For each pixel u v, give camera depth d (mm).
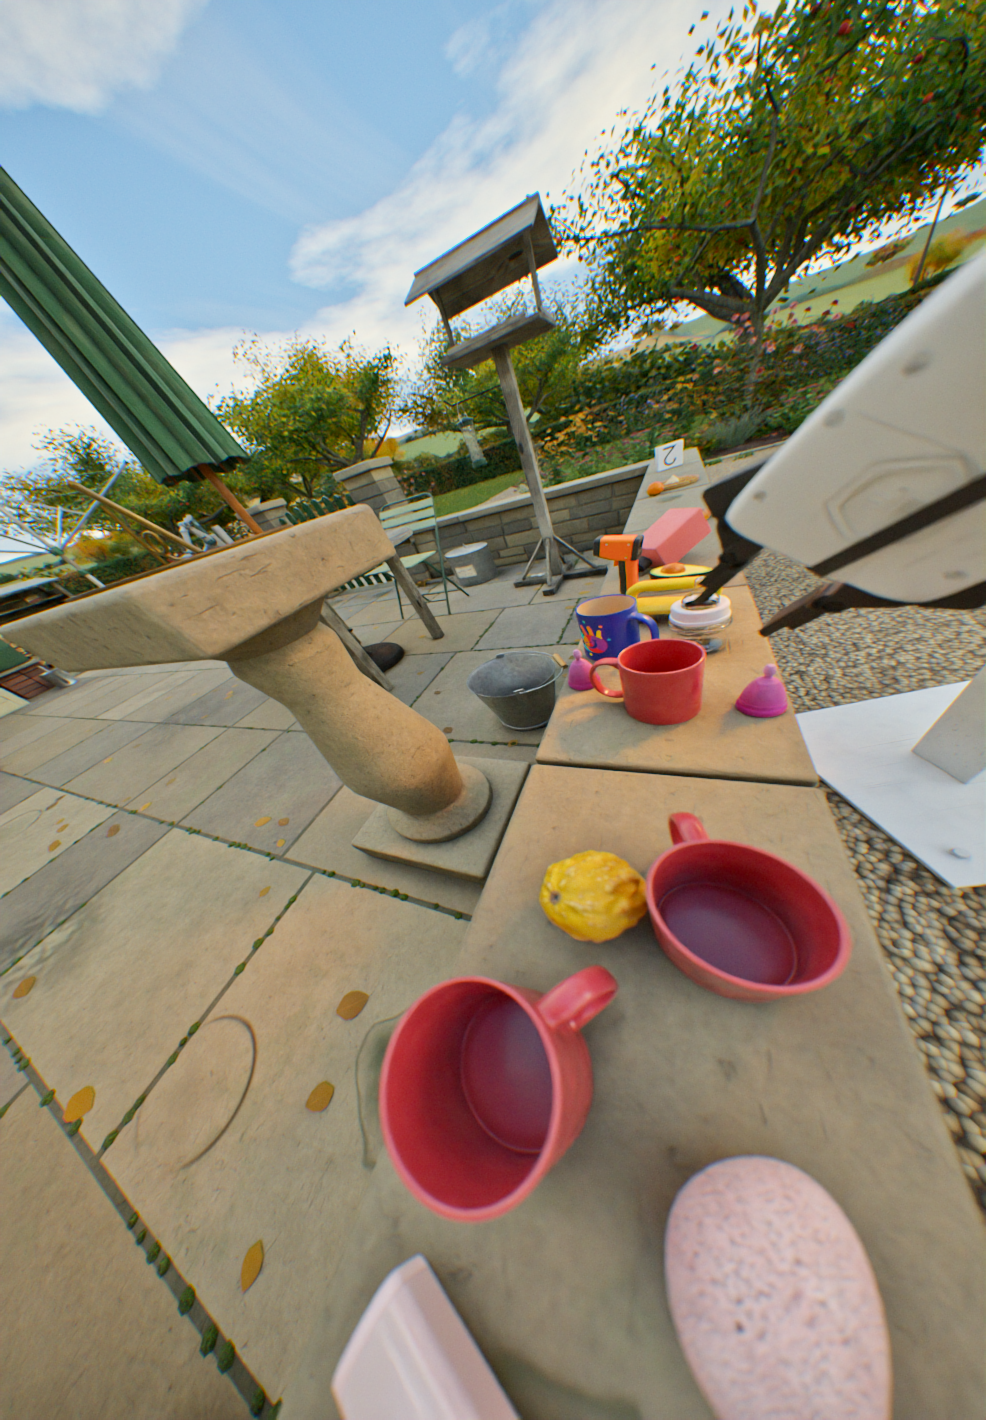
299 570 398
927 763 679
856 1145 165
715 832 298
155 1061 716
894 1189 155
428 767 709
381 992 705
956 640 918
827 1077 183
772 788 315
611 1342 145
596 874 245
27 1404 444
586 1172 180
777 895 219
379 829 936
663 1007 221
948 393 106
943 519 126
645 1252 158
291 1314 445
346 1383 137
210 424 1249
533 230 1346
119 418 1172
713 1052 200
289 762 1481
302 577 401
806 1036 196
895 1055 183
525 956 263
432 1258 172
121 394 1110
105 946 979
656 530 759
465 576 2818
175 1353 445
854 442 127
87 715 2880
